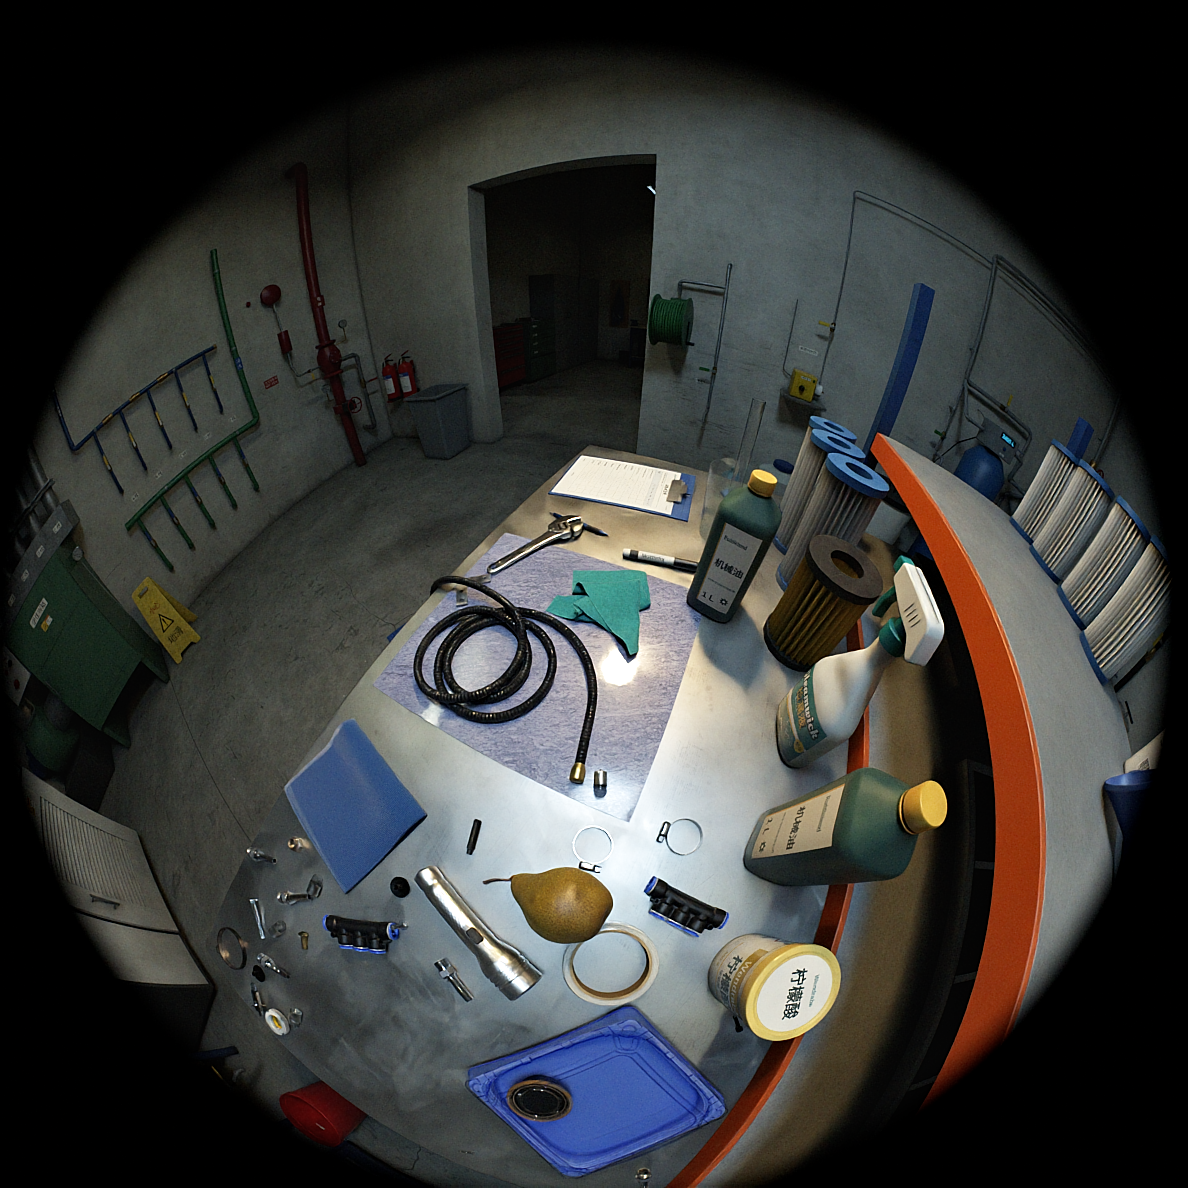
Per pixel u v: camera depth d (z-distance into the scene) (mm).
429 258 1590
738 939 246
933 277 563
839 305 1065
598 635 503
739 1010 154
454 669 464
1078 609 178
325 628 1568
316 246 1171
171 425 1019
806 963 160
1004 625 178
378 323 2174
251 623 1583
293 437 2171
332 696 1325
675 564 587
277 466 2146
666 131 526
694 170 732
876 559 636
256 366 1474
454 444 2710
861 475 403
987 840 215
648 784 373
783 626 457
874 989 161
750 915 269
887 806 161
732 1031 178
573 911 231
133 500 927
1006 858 85
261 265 889
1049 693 125
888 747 367
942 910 197
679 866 312
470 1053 163
